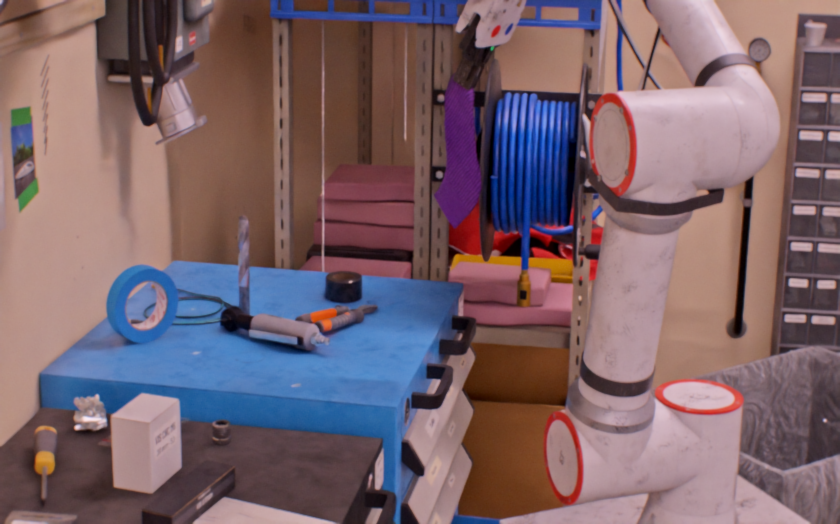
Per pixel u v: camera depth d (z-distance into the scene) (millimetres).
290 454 2153
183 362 2410
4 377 2234
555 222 2595
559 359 3862
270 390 2301
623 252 1797
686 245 3829
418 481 2428
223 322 2528
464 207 2274
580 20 2730
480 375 3907
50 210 2381
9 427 2262
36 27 2238
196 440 2195
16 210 2246
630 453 1911
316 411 2274
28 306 2312
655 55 3717
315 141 3910
